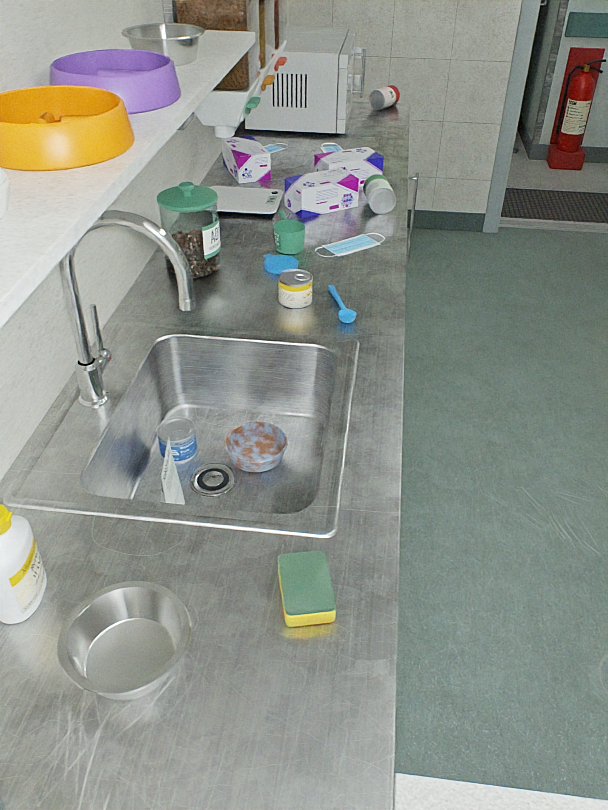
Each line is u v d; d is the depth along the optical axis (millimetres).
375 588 947
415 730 1724
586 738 1713
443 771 1647
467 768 1653
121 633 887
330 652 870
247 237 1824
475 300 3421
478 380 2893
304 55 2345
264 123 2494
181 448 1371
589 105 4665
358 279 1647
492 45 3480
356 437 1195
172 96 1097
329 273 1669
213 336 1439
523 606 2015
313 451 1421
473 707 1773
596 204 4390
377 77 3632
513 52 3483
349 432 1206
